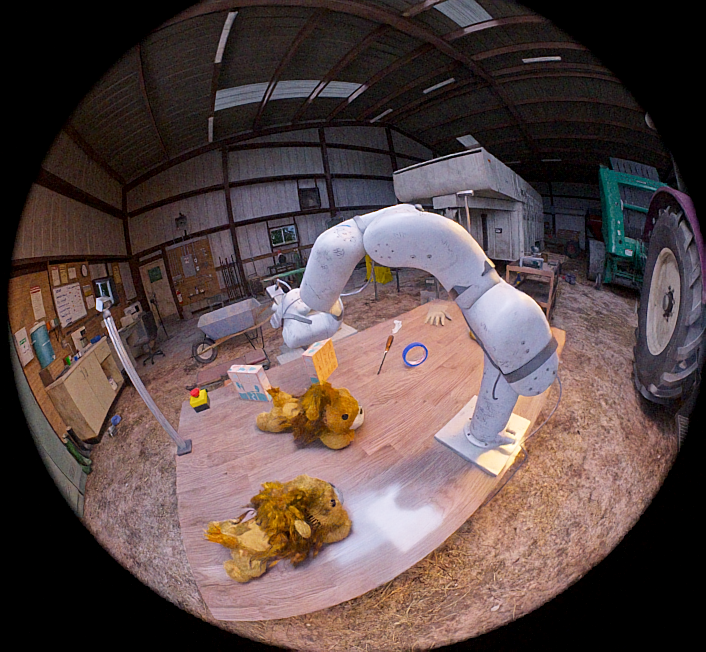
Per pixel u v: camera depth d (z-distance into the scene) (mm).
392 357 869
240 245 6075
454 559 421
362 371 809
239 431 548
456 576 317
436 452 428
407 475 384
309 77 3207
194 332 3883
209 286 5569
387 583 363
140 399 1673
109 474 504
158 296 4734
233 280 5923
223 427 560
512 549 337
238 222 5662
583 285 3185
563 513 355
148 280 4428
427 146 9360
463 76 3539
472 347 828
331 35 1651
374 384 726
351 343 1033
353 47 2209
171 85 1189
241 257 6161
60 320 787
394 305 3730
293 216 6749
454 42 1775
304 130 6033
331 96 4590
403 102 5886
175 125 2571
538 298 1900
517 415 453
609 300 2238
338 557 206
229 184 5157
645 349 617
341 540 246
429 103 5814
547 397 1196
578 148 4478
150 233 4153
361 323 3203
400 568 171
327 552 218
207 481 352
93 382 1083
